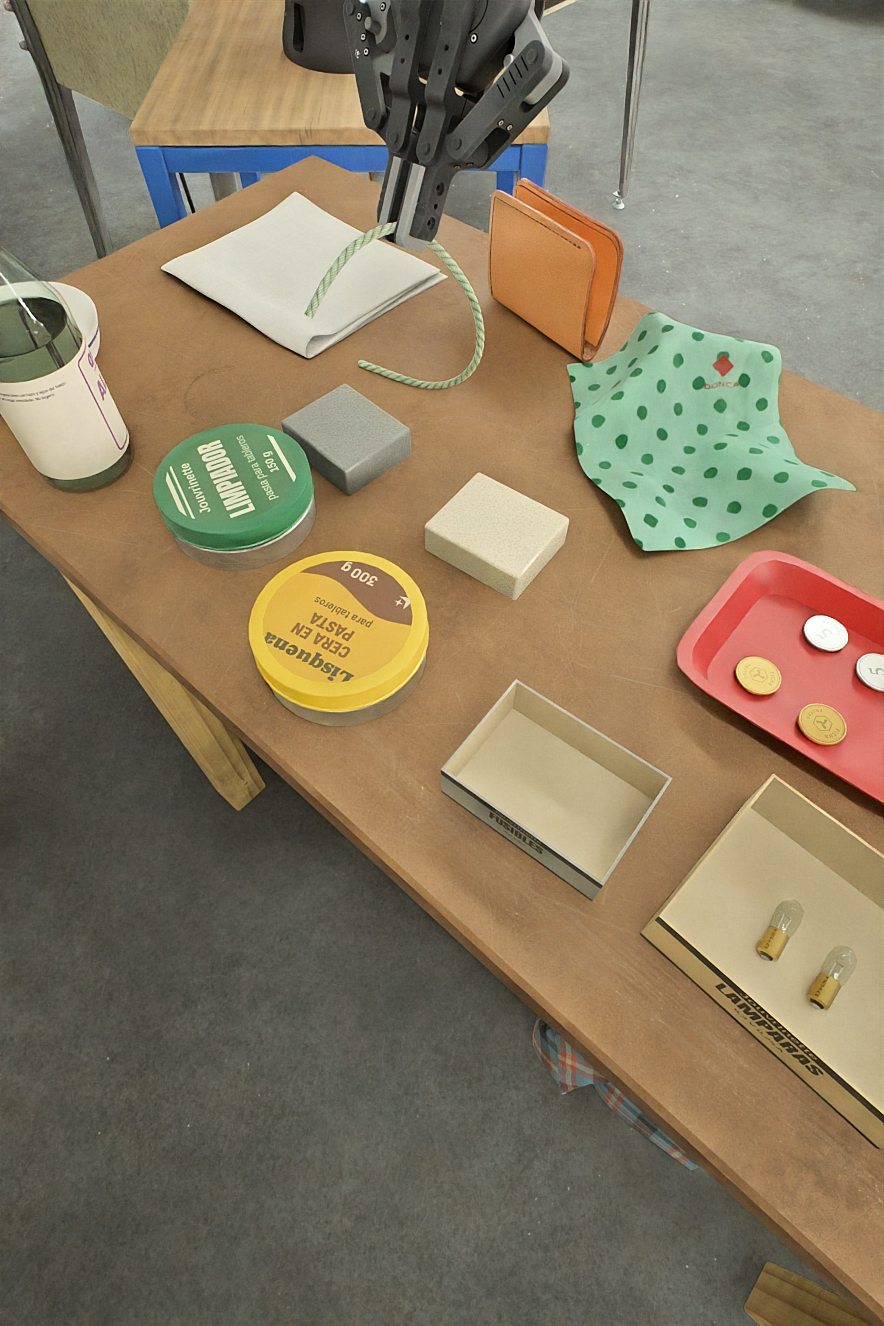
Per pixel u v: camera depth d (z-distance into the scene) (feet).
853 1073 0.937
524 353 1.742
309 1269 2.869
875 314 6.197
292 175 2.215
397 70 1.146
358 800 1.144
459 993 3.397
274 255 1.945
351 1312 2.800
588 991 0.994
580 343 1.657
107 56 4.072
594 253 1.496
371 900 3.626
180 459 1.396
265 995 3.399
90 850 3.773
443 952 3.494
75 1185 3.019
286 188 2.173
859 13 9.824
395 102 1.180
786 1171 0.886
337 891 3.651
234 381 1.695
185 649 1.298
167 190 2.488
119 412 1.640
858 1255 0.843
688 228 6.954
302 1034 3.311
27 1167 3.053
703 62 9.007
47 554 1.465
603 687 1.249
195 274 1.865
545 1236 2.918
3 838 3.811
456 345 1.761
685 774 1.163
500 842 1.106
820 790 1.147
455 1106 3.157
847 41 9.320
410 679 1.206
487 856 1.095
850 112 8.241
